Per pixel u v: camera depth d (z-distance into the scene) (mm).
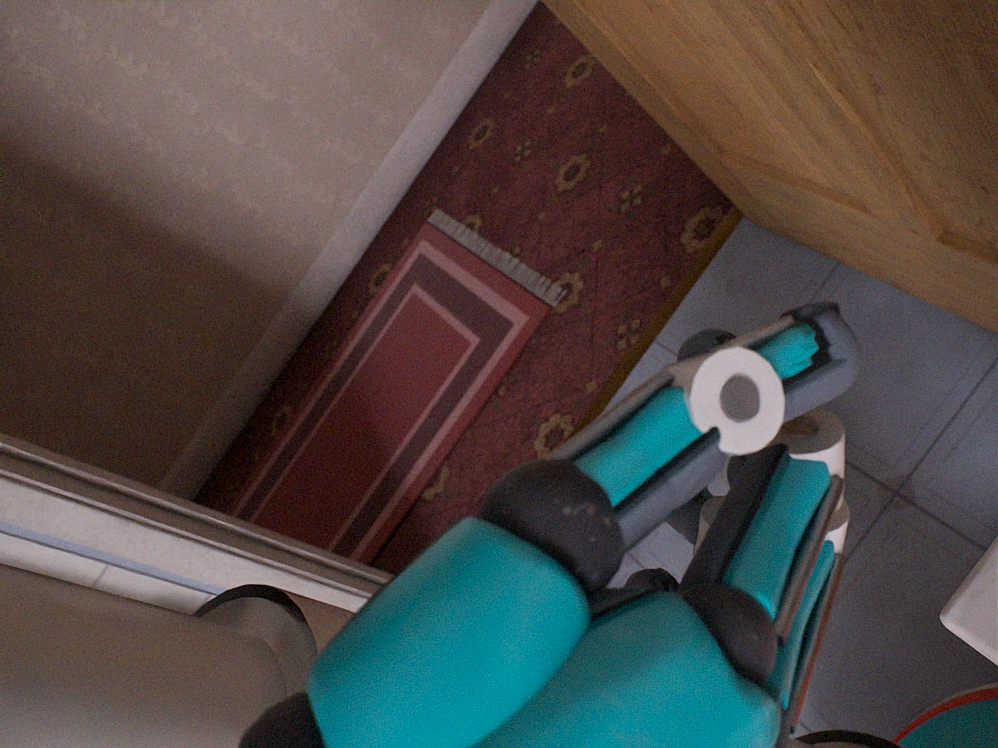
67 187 2022
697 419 88
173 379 2328
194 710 204
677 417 88
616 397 1534
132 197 2098
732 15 786
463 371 1862
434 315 2035
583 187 1868
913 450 1133
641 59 1128
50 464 1120
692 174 1651
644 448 87
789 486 97
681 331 1497
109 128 2015
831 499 100
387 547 1787
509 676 72
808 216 1213
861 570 1111
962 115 700
